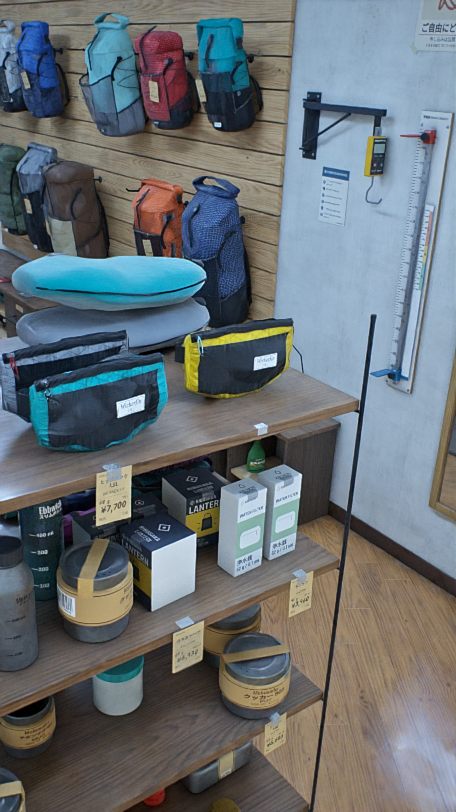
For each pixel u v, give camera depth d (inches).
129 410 40.41
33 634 42.21
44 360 41.62
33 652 42.57
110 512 39.56
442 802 84.78
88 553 44.96
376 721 94.93
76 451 40.19
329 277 126.08
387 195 112.89
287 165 128.50
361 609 114.55
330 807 83.58
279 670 54.28
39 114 180.19
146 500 51.86
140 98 151.97
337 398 48.42
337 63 115.26
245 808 62.19
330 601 115.95
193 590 49.09
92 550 44.93
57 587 44.22
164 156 155.37
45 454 39.90
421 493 119.77
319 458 131.56
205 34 124.77
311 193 125.36
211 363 45.88
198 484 52.94
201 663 60.17
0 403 45.46
